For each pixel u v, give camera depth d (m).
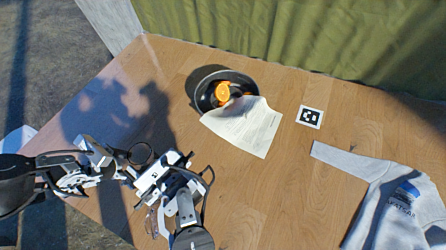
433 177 0.570
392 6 0.538
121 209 0.593
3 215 0.295
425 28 0.546
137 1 0.923
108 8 1.174
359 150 0.630
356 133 0.662
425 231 0.501
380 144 0.635
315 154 0.632
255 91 0.728
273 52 0.829
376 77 0.725
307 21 0.670
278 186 0.591
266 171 0.618
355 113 0.703
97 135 0.743
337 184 0.581
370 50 0.660
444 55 0.582
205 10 0.819
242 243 0.522
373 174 0.585
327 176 0.595
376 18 0.579
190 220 0.279
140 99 0.821
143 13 0.969
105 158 0.369
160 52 0.976
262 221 0.545
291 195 0.575
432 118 0.668
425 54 0.600
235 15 0.771
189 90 0.826
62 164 0.337
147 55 0.971
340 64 0.748
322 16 0.638
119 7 1.126
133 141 0.716
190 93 0.817
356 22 0.613
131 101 0.820
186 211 0.282
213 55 0.931
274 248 0.510
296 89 0.782
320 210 0.548
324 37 0.688
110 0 1.110
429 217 0.517
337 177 0.591
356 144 0.641
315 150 0.639
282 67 0.853
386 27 0.586
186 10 0.851
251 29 0.786
